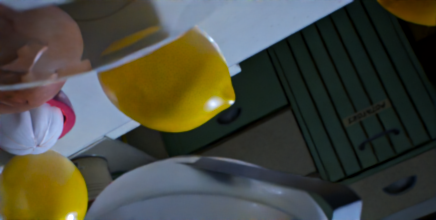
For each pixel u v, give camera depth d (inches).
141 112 11.40
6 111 9.30
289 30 14.84
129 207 4.01
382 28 66.39
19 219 14.49
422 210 59.92
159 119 11.45
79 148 17.39
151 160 67.71
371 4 67.53
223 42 14.36
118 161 64.87
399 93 64.07
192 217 3.68
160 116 11.36
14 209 14.46
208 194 4.00
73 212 14.91
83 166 59.91
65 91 14.11
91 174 59.78
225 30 13.89
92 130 16.44
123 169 67.46
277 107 69.92
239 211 3.82
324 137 66.74
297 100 69.08
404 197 61.56
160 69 10.84
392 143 63.32
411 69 64.04
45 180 14.58
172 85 10.92
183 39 11.04
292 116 68.86
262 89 71.26
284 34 14.95
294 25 14.69
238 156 70.83
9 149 12.64
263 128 70.15
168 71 10.85
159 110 11.23
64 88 13.97
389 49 65.55
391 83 64.67
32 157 15.05
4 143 12.36
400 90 64.09
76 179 15.30
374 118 64.70
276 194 5.46
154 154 73.85
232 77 73.40
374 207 62.69
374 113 64.79
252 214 3.83
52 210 14.44
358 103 65.83
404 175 62.02
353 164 64.68
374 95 65.22
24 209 14.37
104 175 60.83
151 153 74.08
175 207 3.83
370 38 66.76
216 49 11.53
